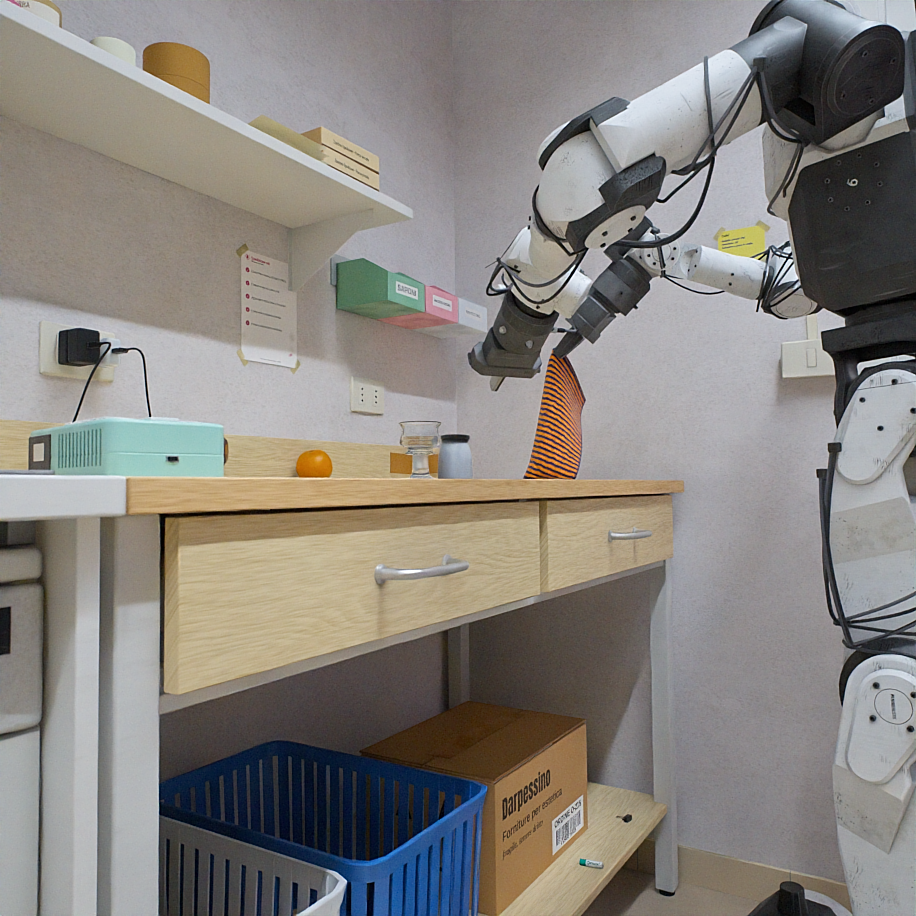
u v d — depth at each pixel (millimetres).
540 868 1391
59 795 542
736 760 1708
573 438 1457
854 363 1052
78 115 1104
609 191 852
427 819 1328
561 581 1201
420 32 2024
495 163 2075
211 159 1255
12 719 527
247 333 1481
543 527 1170
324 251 1542
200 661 617
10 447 1080
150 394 1296
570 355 1944
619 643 1855
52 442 701
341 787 1668
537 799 1390
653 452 1826
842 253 949
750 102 835
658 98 839
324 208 1480
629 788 1831
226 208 1448
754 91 831
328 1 1716
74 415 1181
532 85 2024
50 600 555
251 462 1457
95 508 521
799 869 1635
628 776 1833
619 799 1724
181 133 1163
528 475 1439
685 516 1783
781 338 1686
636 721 1827
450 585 932
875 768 913
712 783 1733
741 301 1733
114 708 573
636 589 1837
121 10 1273
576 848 1493
